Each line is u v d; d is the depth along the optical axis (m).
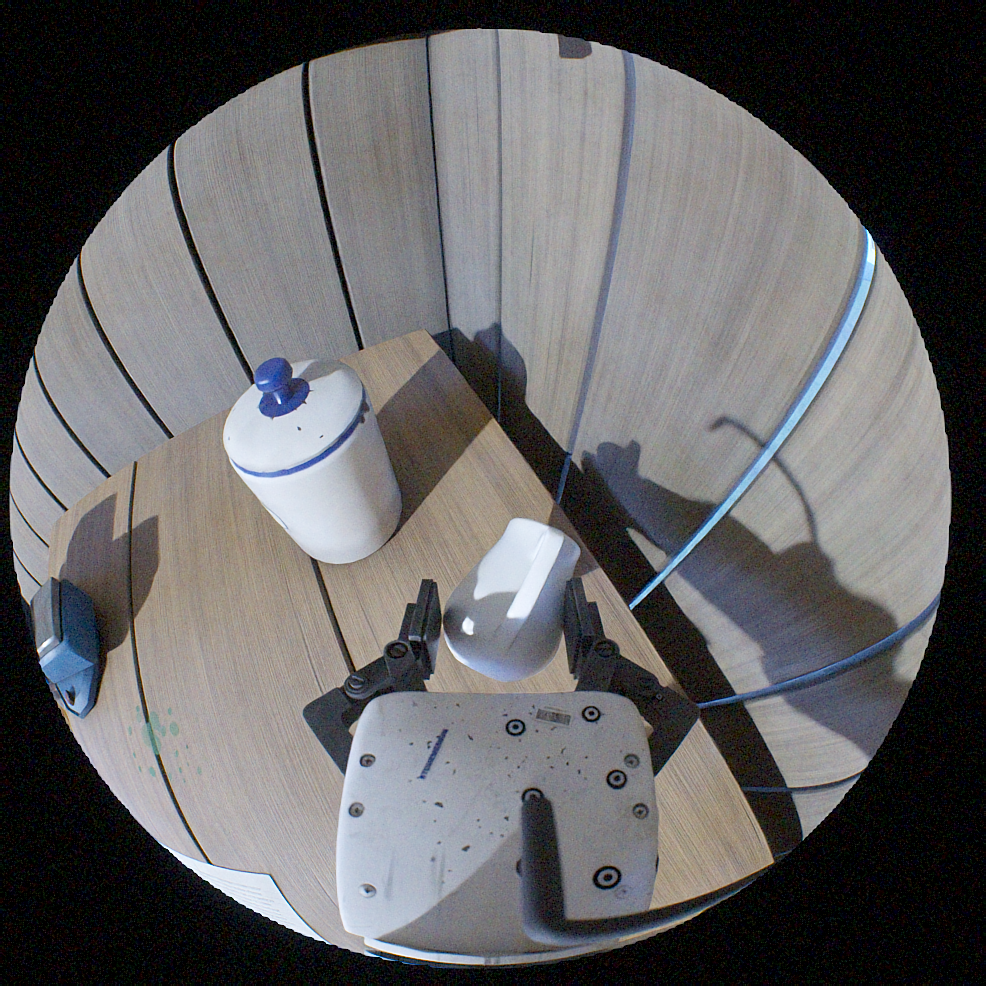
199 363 0.422
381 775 0.100
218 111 0.158
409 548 0.325
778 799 0.231
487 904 0.061
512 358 0.445
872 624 0.135
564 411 0.391
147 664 0.260
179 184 0.229
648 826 0.080
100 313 0.275
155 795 0.187
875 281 0.078
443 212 0.420
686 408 0.239
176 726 0.232
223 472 0.375
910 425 0.091
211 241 0.315
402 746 0.109
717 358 0.196
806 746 0.197
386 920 0.055
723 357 0.192
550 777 0.097
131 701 0.237
